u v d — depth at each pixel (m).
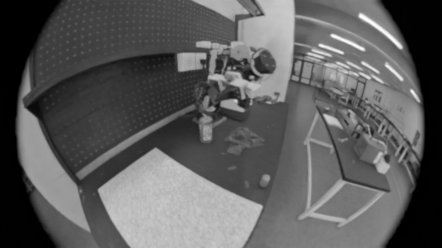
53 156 0.172
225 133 0.739
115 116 0.464
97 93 0.349
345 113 1.045
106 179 0.375
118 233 0.203
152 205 0.332
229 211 0.342
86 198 0.253
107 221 0.222
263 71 0.307
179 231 0.270
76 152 0.289
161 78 0.644
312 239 0.600
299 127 2.389
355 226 0.454
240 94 0.296
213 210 0.344
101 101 0.378
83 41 0.188
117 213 0.264
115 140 0.489
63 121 0.215
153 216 0.297
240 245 0.240
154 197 0.361
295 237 0.678
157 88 0.637
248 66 0.343
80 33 0.153
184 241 0.244
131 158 0.515
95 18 0.174
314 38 2.969
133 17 0.331
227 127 0.799
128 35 0.366
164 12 0.482
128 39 0.377
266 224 0.856
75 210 0.236
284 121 0.897
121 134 0.516
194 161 0.539
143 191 0.373
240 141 0.624
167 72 0.664
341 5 0.538
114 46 0.335
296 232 0.721
